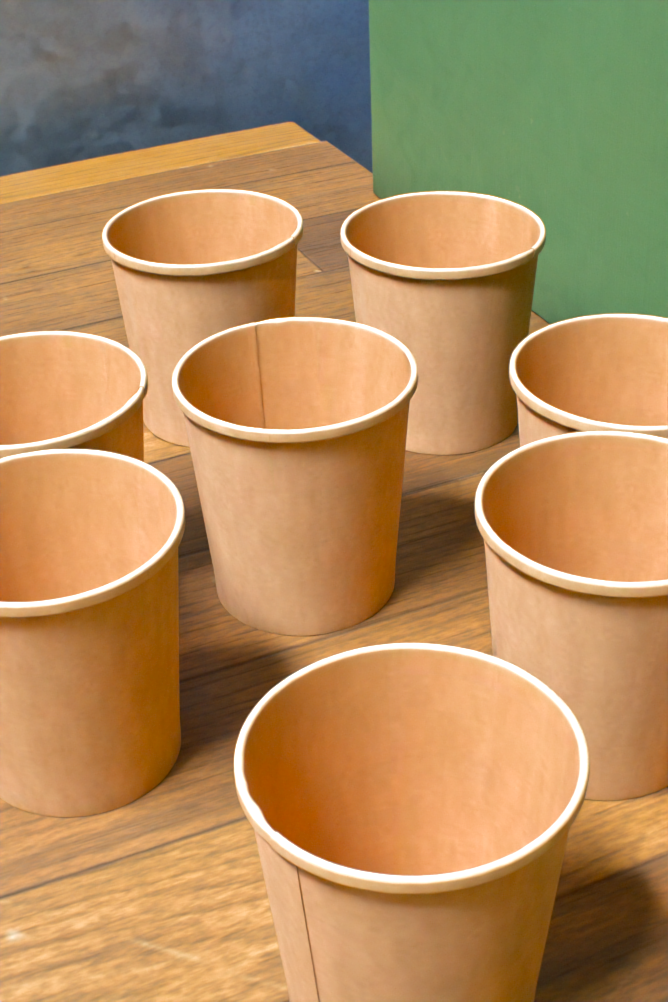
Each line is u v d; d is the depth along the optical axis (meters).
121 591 0.494
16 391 0.658
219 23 1.208
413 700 0.468
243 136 1.157
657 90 0.711
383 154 1.012
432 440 0.747
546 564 0.583
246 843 0.534
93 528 0.578
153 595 0.513
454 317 0.705
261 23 1.223
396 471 0.614
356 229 0.750
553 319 0.860
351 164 1.097
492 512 0.547
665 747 0.535
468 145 0.899
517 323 0.725
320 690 0.457
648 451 0.561
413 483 0.731
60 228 1.016
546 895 0.416
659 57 0.702
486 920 0.399
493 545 0.507
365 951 0.404
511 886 0.395
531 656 0.521
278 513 0.596
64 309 0.908
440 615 0.643
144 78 1.204
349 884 0.384
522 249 0.754
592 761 0.535
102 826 0.543
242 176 1.084
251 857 0.528
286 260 0.729
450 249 0.781
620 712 0.518
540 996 0.472
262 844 0.413
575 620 0.498
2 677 0.508
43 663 0.501
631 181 0.752
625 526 0.578
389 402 0.644
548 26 0.783
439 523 0.701
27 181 1.094
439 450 0.750
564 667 0.513
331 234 0.989
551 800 0.447
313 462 0.582
